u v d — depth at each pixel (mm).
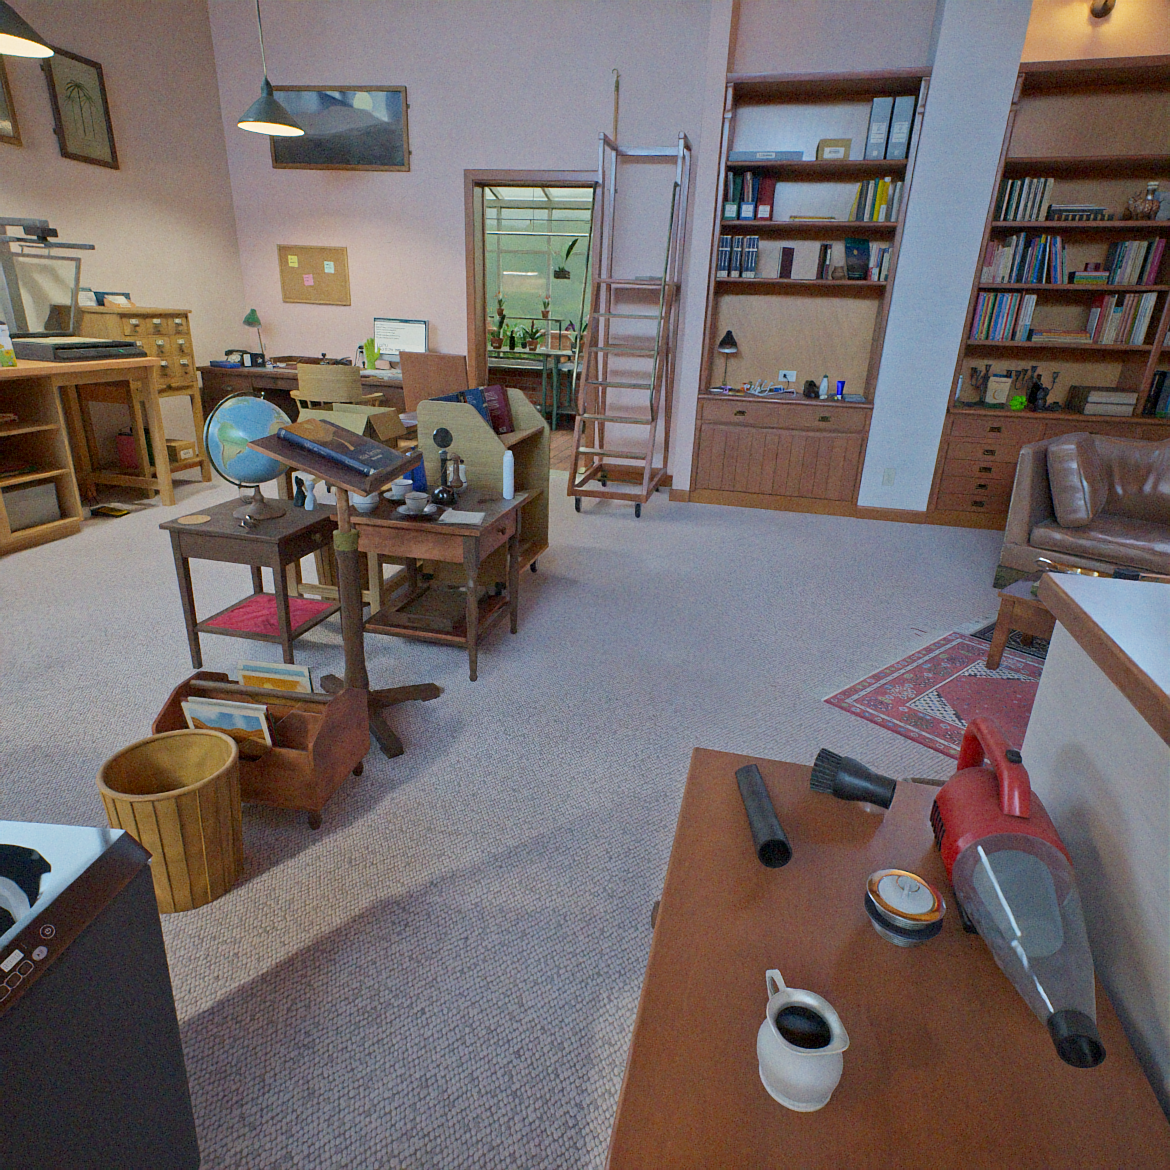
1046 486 3998
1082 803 830
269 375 5676
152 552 4107
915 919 719
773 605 3728
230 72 5825
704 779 982
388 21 5456
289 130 5068
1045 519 4069
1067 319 5076
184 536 2699
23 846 988
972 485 5122
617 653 3151
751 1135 569
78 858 970
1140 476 3945
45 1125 884
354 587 2419
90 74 4856
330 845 2004
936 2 4719
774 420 5279
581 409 5116
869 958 725
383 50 5524
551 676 2937
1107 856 765
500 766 2363
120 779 1797
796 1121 580
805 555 4502
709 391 5466
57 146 4703
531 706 2716
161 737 1862
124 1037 1006
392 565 4061
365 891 1856
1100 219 4573
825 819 916
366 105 5660
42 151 4618
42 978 860
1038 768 957
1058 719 915
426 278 5976
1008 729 2690
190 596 2796
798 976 702
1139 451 3976
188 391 5318
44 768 2281
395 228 5908
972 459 5070
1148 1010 670
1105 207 4548
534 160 5520
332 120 5751
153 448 4835
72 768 2284
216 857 1782
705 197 4933
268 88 4819
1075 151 4788
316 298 6227
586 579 3973
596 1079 1437
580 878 1922
